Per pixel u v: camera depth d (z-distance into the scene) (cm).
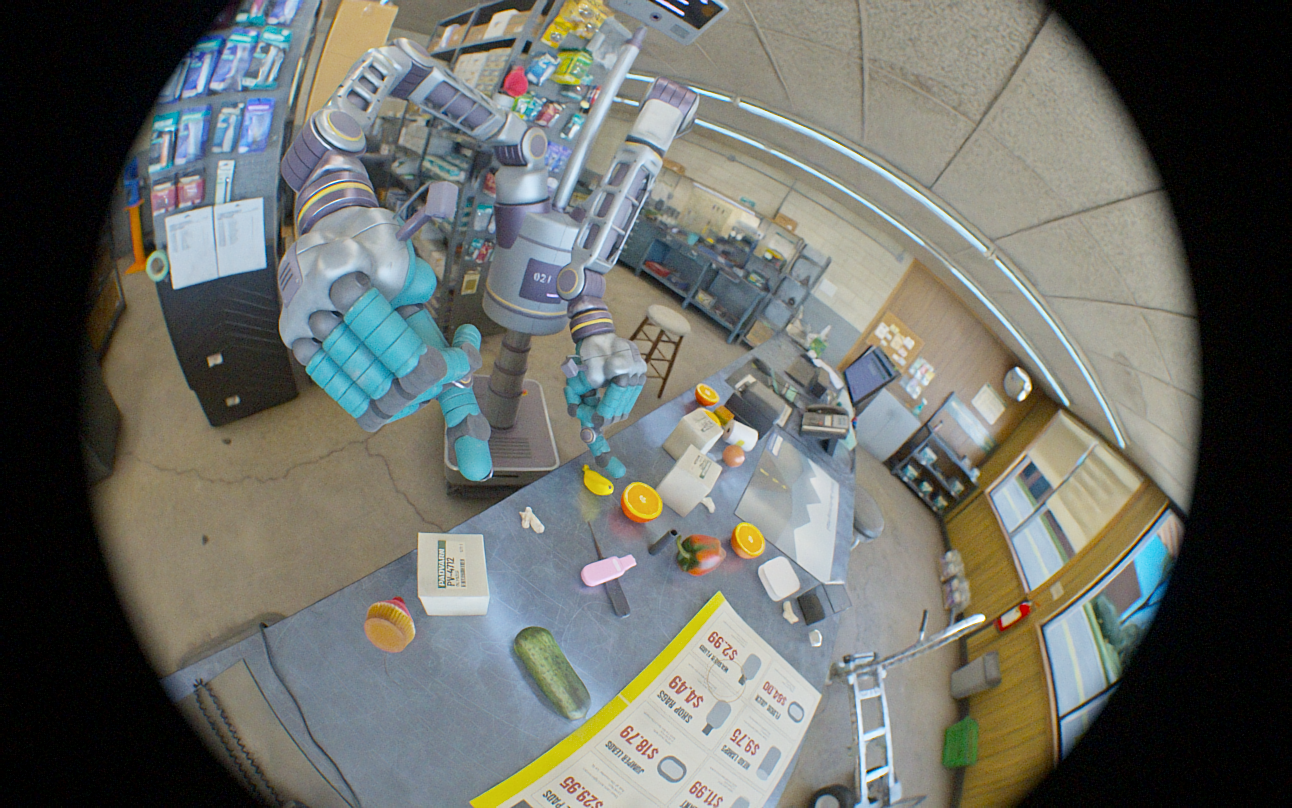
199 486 57.6
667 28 62.4
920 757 76.9
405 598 32.4
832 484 101.9
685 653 42.8
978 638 155.9
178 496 45.2
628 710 32.6
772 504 80.9
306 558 80.1
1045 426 224.1
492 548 44.8
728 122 308.7
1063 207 49.3
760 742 31.6
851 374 175.8
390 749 15.8
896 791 47.2
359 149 19.7
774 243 451.6
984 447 326.1
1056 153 33.6
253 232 59.1
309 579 75.3
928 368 365.7
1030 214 76.3
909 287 356.1
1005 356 285.6
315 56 123.2
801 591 61.5
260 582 58.9
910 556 259.8
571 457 194.3
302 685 15.0
